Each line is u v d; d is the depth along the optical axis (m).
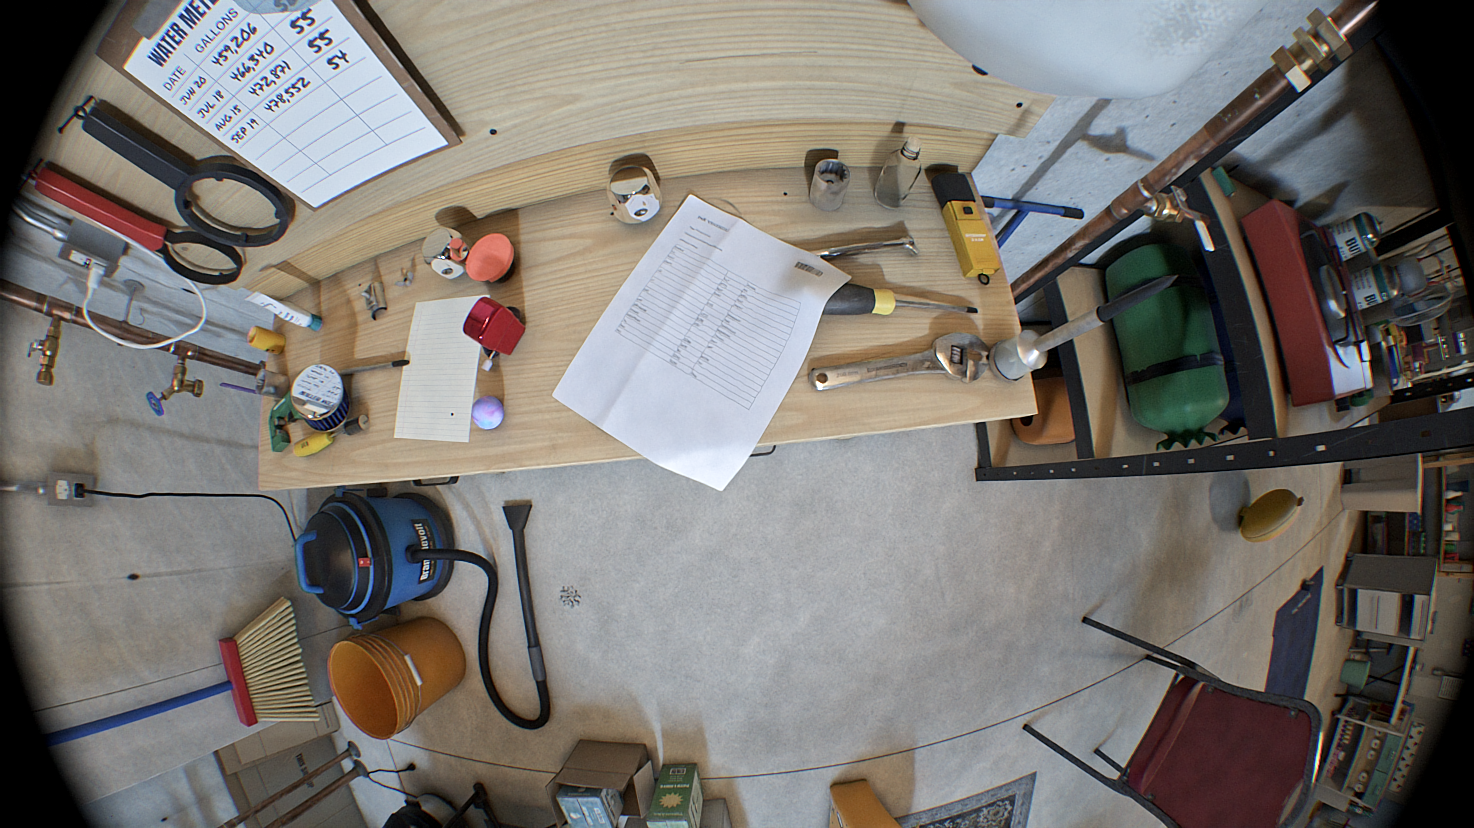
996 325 0.436
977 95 0.309
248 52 0.096
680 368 0.430
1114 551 1.130
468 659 1.102
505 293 0.443
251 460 0.645
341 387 0.382
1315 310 0.212
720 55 0.275
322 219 0.323
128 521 0.266
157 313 0.305
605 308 0.439
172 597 0.344
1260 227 0.268
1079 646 1.092
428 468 0.419
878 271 0.443
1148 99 0.275
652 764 1.065
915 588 1.131
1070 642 1.095
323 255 0.404
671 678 1.103
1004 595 1.122
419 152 0.279
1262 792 0.238
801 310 0.412
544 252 0.449
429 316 0.441
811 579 1.137
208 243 0.226
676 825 0.797
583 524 1.158
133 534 0.274
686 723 1.084
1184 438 0.562
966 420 0.423
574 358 0.432
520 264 0.448
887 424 0.423
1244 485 1.145
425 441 0.423
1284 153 0.235
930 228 0.451
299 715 0.563
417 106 0.230
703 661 1.109
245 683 0.444
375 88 0.193
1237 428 0.580
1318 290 0.211
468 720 1.073
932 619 1.118
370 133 0.233
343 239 0.393
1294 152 0.220
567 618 1.124
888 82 0.307
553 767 1.057
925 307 0.428
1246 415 0.328
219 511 0.525
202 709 0.324
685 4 0.220
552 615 1.124
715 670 1.106
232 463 0.582
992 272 0.419
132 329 0.223
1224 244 0.318
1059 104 0.330
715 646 1.115
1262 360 0.292
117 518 0.239
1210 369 0.487
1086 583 1.119
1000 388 0.427
